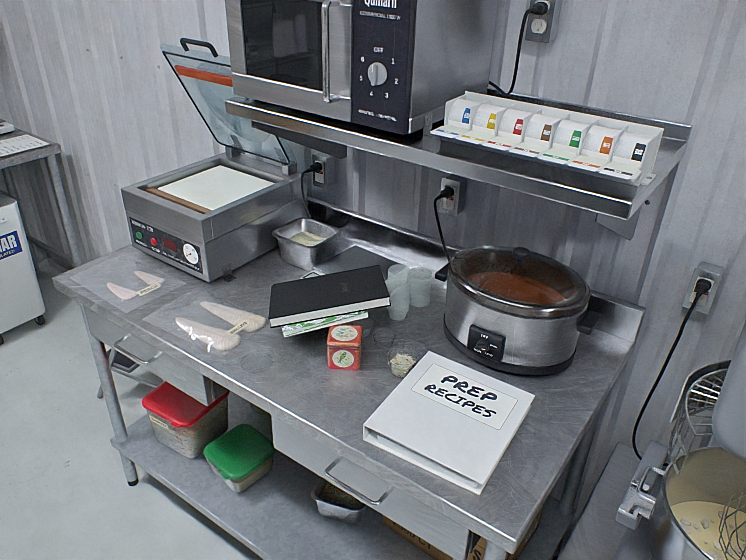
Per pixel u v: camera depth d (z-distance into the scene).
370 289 1.569
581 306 1.387
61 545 2.081
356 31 1.250
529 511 1.146
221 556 2.059
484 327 1.440
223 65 1.675
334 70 1.321
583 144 1.160
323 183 1.998
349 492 1.383
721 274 1.400
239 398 2.368
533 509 1.151
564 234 1.625
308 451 1.414
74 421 2.576
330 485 1.950
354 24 1.246
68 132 2.938
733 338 1.479
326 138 1.404
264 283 1.814
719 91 1.298
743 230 1.381
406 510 1.283
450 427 1.274
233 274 1.854
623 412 1.763
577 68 1.448
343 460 1.344
